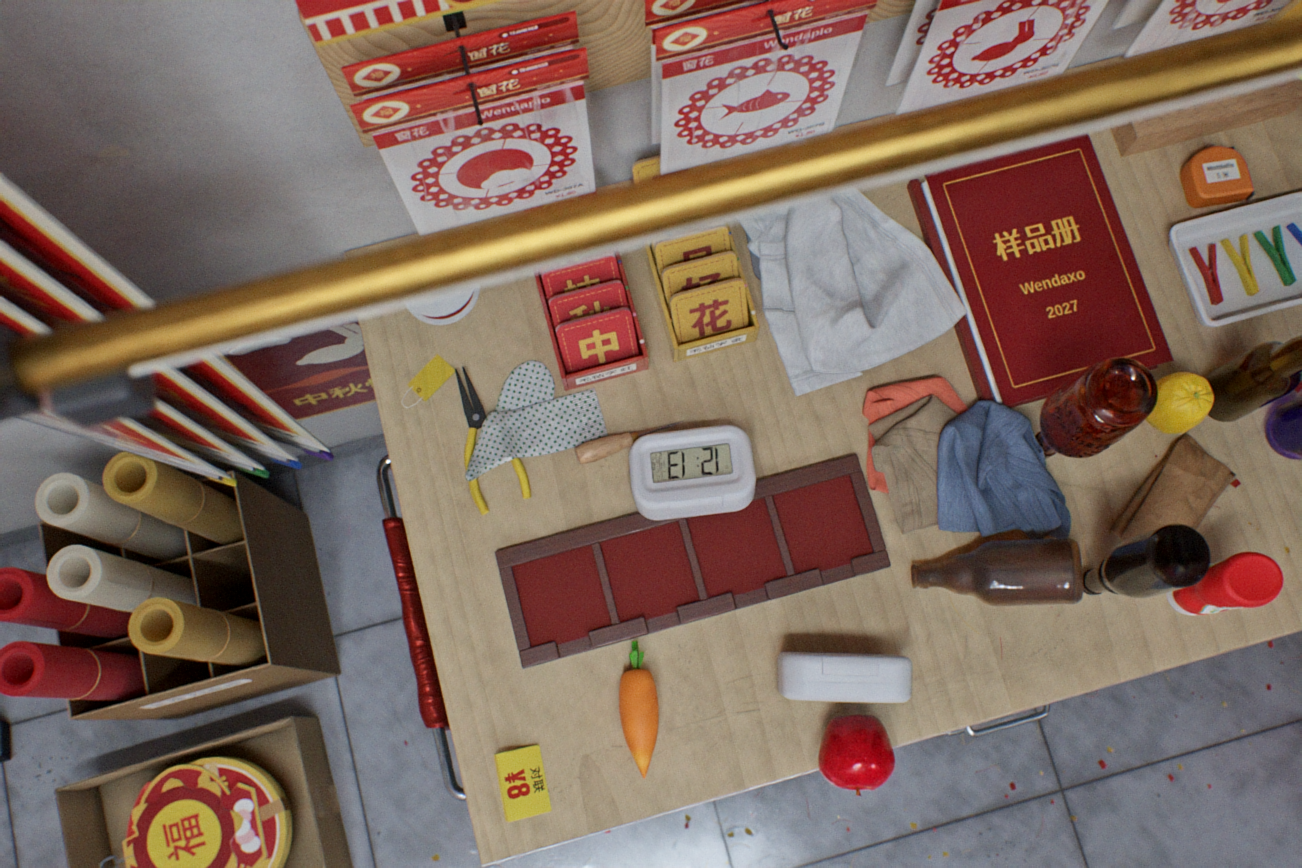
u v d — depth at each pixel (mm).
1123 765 2114
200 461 1298
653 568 1315
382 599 2171
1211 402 1278
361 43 1008
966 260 1378
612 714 1289
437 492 1341
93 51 947
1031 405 1367
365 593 2173
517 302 1390
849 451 1354
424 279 396
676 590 1309
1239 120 1422
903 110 1260
